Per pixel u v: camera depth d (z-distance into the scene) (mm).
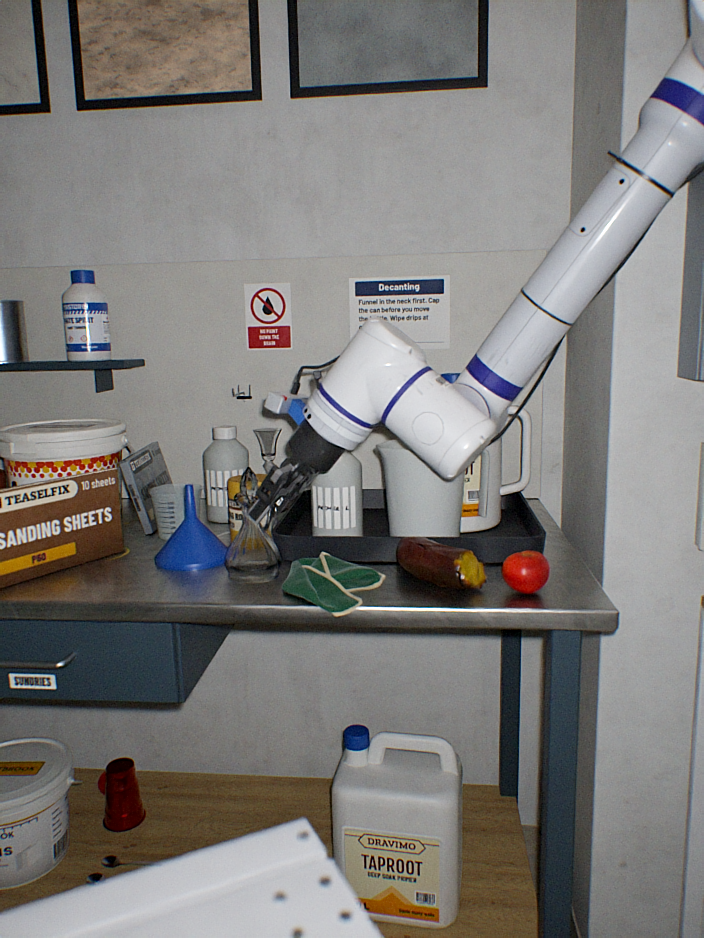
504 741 1635
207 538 1178
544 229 1501
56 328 1615
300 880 521
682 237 1125
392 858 1275
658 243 1130
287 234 1555
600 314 1244
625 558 1223
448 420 939
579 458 1415
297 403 1055
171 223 1576
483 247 1519
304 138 1517
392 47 1465
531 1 1428
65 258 1613
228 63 1502
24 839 1397
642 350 1161
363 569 1061
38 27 1524
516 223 1504
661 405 1173
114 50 1520
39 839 1418
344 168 1519
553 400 1560
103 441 1339
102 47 1522
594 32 1278
